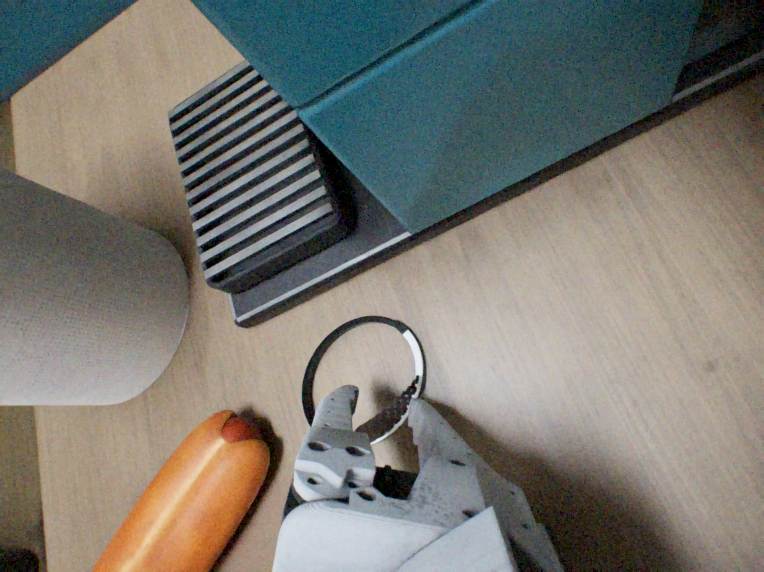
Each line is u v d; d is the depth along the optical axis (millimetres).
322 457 119
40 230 206
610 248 204
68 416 296
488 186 204
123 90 350
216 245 259
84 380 239
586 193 213
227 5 96
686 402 182
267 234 252
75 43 93
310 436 130
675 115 204
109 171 335
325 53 115
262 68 113
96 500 273
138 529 219
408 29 116
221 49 321
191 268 287
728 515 169
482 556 88
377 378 229
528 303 211
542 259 213
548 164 204
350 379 233
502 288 217
